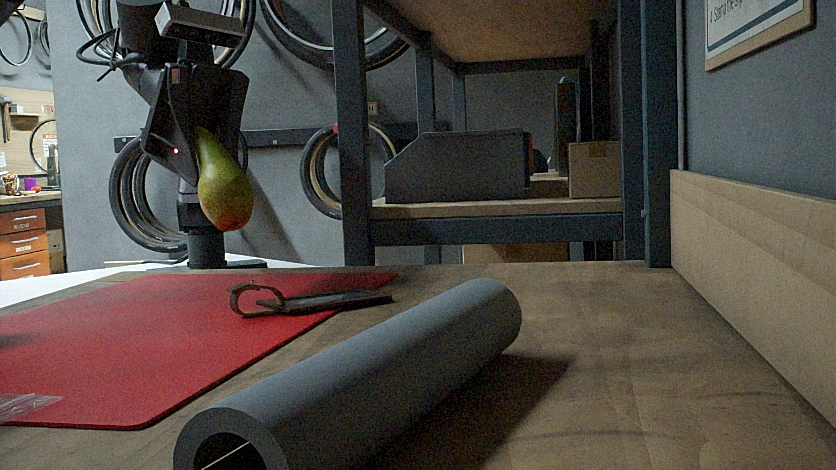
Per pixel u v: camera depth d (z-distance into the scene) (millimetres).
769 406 445
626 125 1172
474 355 482
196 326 709
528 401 472
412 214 1241
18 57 6220
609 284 845
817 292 421
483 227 1220
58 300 894
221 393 514
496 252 2395
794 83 518
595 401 466
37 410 485
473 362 482
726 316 644
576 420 436
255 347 621
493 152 1301
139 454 414
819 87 471
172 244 3324
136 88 922
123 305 828
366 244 1245
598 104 1932
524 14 1792
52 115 6599
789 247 468
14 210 5518
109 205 3690
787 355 478
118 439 437
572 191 1252
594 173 1244
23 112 6235
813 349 430
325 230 3551
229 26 882
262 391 324
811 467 362
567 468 372
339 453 331
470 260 2412
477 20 1848
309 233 3563
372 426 359
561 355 571
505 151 1299
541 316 703
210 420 310
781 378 495
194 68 856
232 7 3261
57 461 409
